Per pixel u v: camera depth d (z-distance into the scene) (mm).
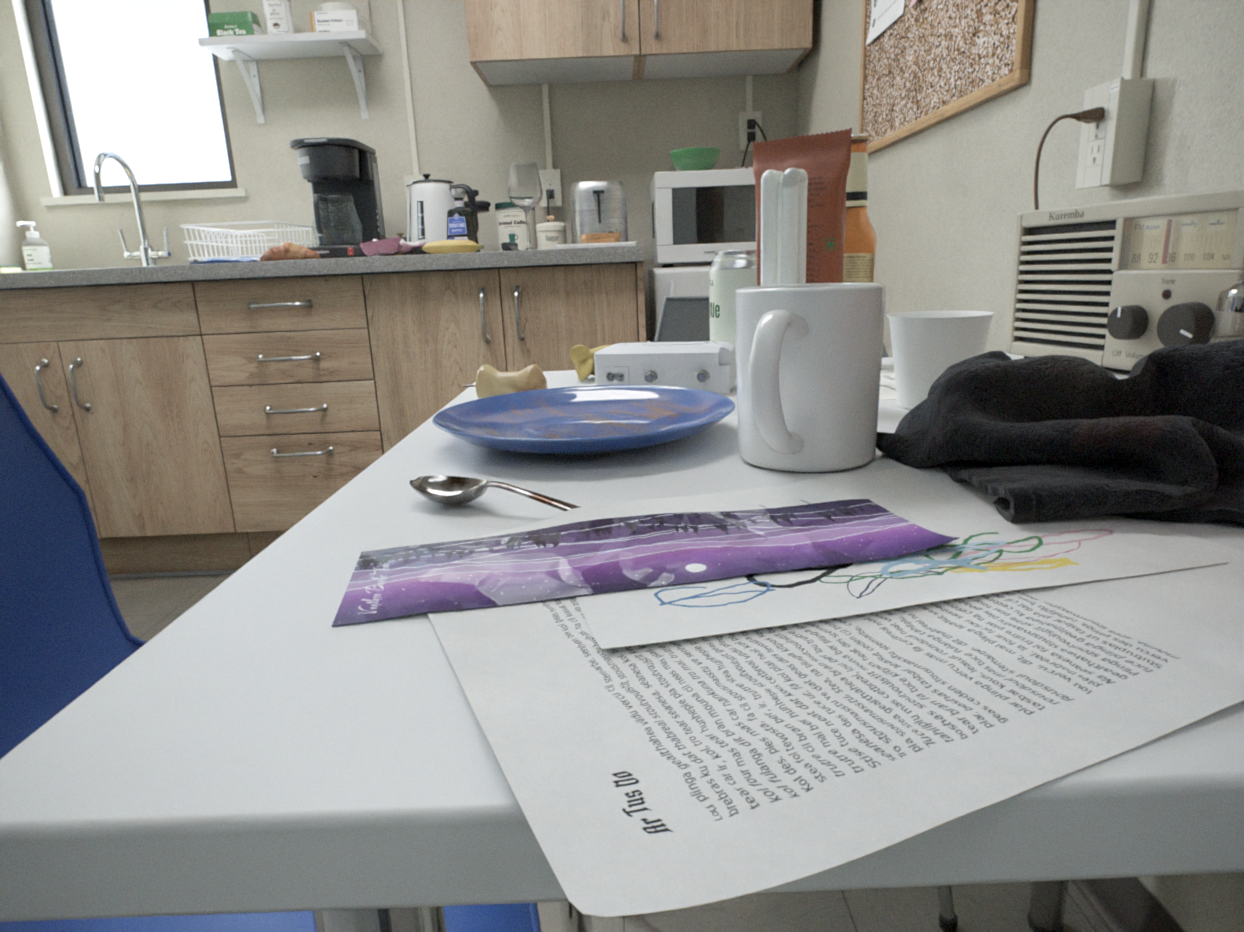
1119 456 336
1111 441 326
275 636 245
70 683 704
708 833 151
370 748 185
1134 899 956
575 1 2160
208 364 2142
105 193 2620
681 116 2526
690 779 167
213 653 236
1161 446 313
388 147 2541
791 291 384
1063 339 743
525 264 2044
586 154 2553
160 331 2118
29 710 659
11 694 651
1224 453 328
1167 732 176
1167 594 247
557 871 134
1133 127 879
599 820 152
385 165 2555
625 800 159
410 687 211
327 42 2320
